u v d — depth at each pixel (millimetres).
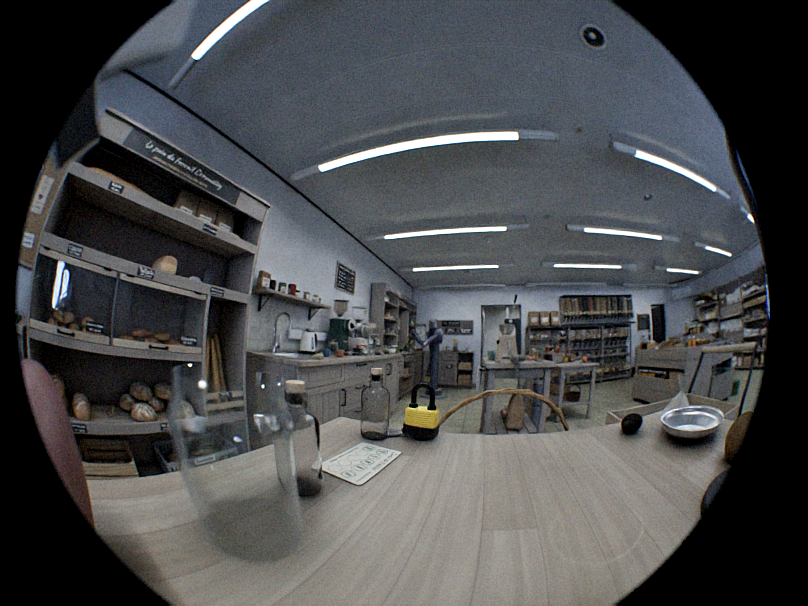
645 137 661
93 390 391
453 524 113
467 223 2777
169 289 792
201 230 951
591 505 84
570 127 1010
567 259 3460
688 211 971
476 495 149
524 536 82
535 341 5053
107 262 437
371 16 486
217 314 1378
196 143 999
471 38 582
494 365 1747
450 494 155
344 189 2194
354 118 1289
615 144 835
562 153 1301
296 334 2174
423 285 6097
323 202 2426
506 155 1520
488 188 2017
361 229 3111
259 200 1323
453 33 571
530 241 3034
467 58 733
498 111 1099
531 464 186
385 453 243
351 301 3319
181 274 1091
